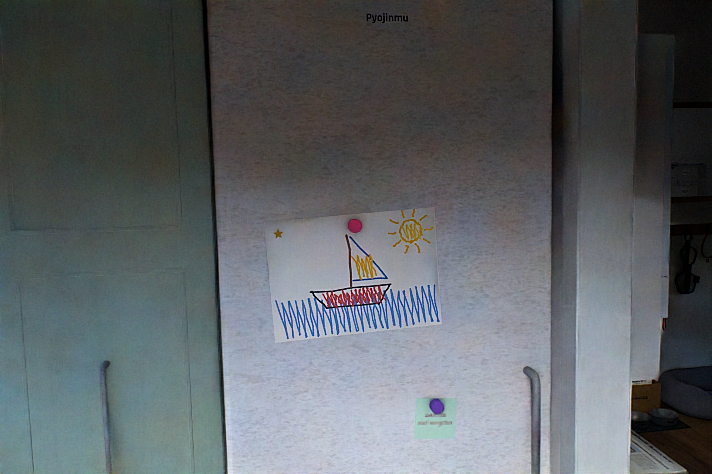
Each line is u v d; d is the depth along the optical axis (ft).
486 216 3.907
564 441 4.106
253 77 3.643
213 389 4.025
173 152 3.859
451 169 3.850
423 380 3.949
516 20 3.820
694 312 14.183
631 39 3.773
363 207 3.798
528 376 3.961
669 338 14.159
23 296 3.818
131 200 3.851
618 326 3.933
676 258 14.003
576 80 3.775
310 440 3.886
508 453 4.071
